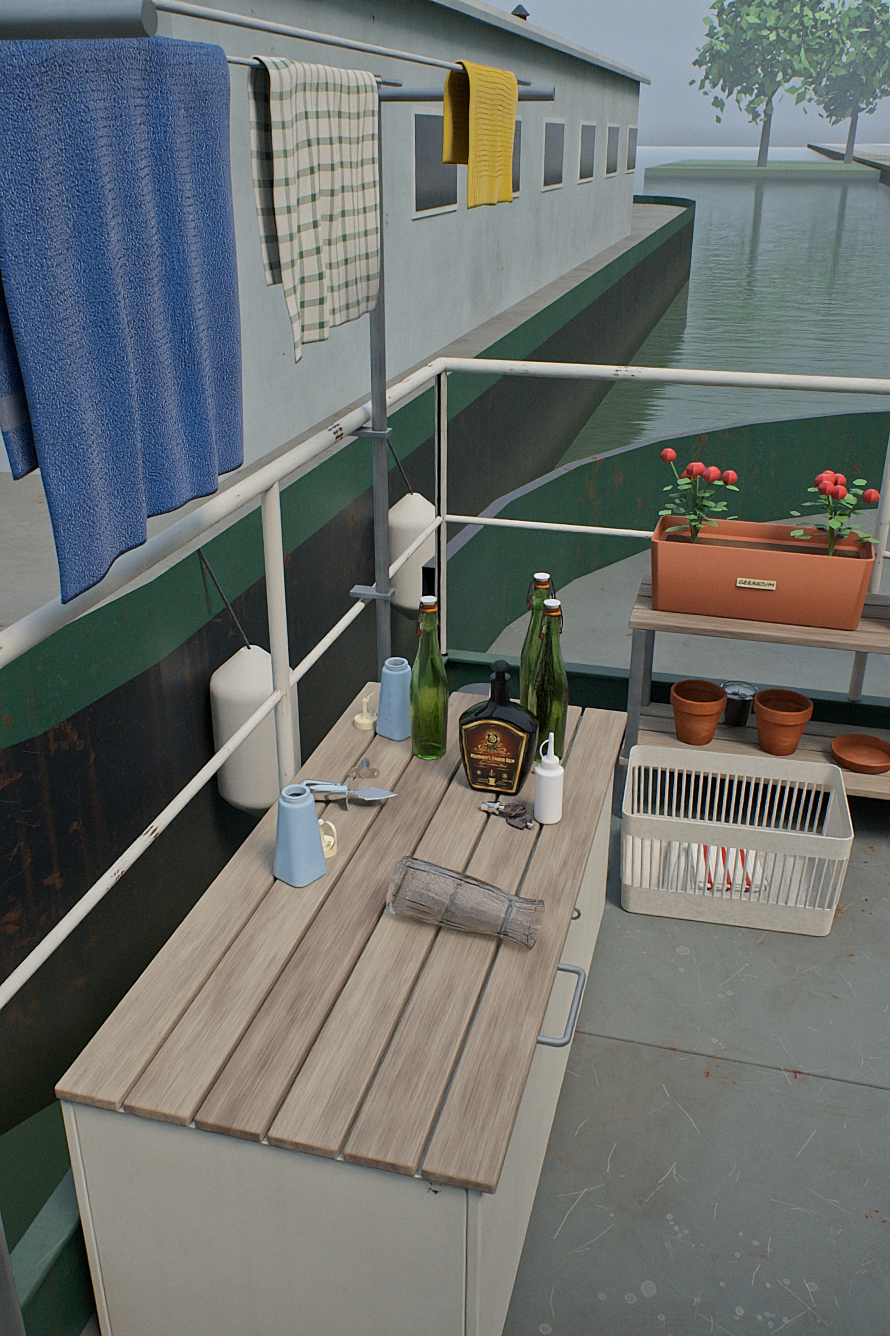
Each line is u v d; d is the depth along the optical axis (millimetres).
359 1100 1308
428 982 1486
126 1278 1443
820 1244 1678
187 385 1324
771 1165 1807
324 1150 1246
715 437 4530
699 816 2736
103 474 1159
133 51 1140
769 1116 1898
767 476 4755
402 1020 1422
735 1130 1871
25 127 976
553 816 1819
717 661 3552
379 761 2011
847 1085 1961
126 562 1439
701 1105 1919
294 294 1565
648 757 2558
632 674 2576
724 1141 1850
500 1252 1418
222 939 1564
